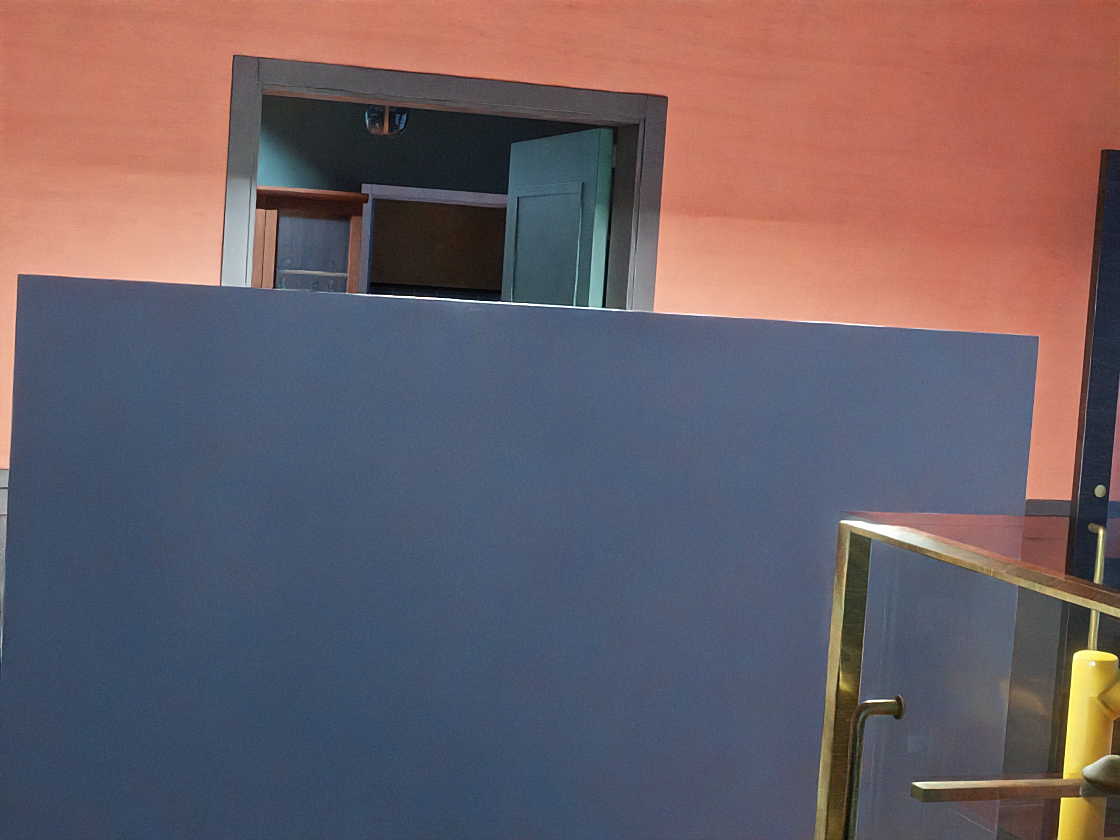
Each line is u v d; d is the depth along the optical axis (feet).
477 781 9.716
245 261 15.682
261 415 9.232
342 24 15.774
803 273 17.270
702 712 10.037
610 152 17.224
